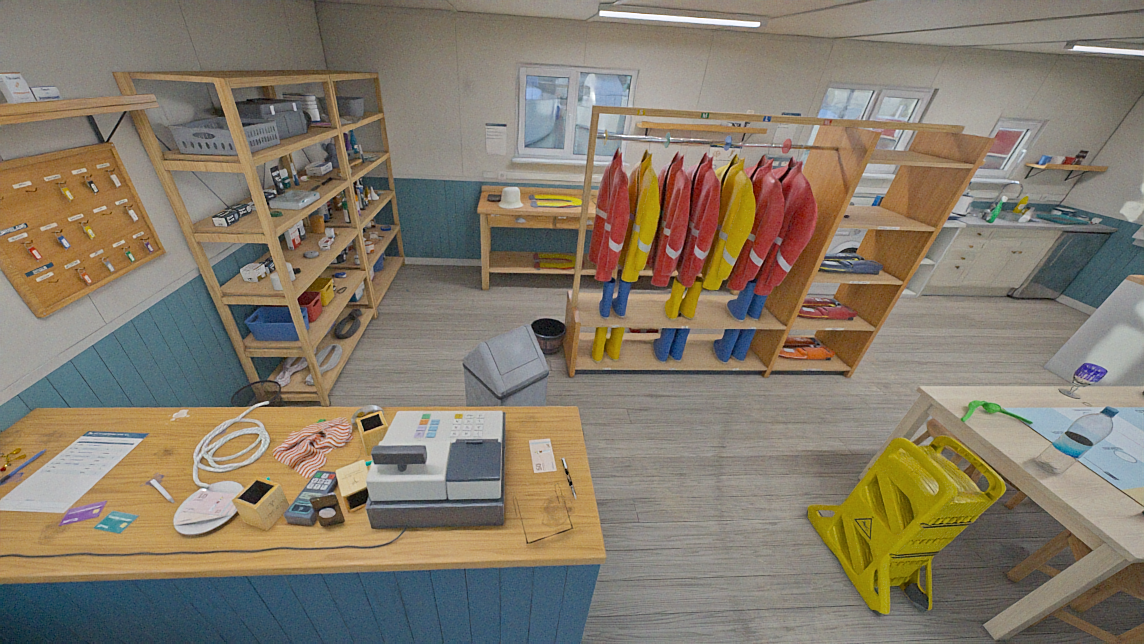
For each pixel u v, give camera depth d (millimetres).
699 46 3812
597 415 2867
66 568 1026
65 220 1537
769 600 1900
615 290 4538
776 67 3943
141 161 1875
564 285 4577
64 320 1559
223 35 2396
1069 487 1629
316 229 3141
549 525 1190
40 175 1454
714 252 2768
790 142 2544
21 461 1278
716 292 4628
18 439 1347
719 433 2782
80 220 1591
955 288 4845
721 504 2317
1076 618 1747
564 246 4826
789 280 3037
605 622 1789
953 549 2160
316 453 1345
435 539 1137
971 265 4607
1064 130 4428
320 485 1223
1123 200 4390
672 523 2203
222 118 2213
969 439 1936
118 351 1771
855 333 3301
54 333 1525
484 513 1143
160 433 1399
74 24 1581
